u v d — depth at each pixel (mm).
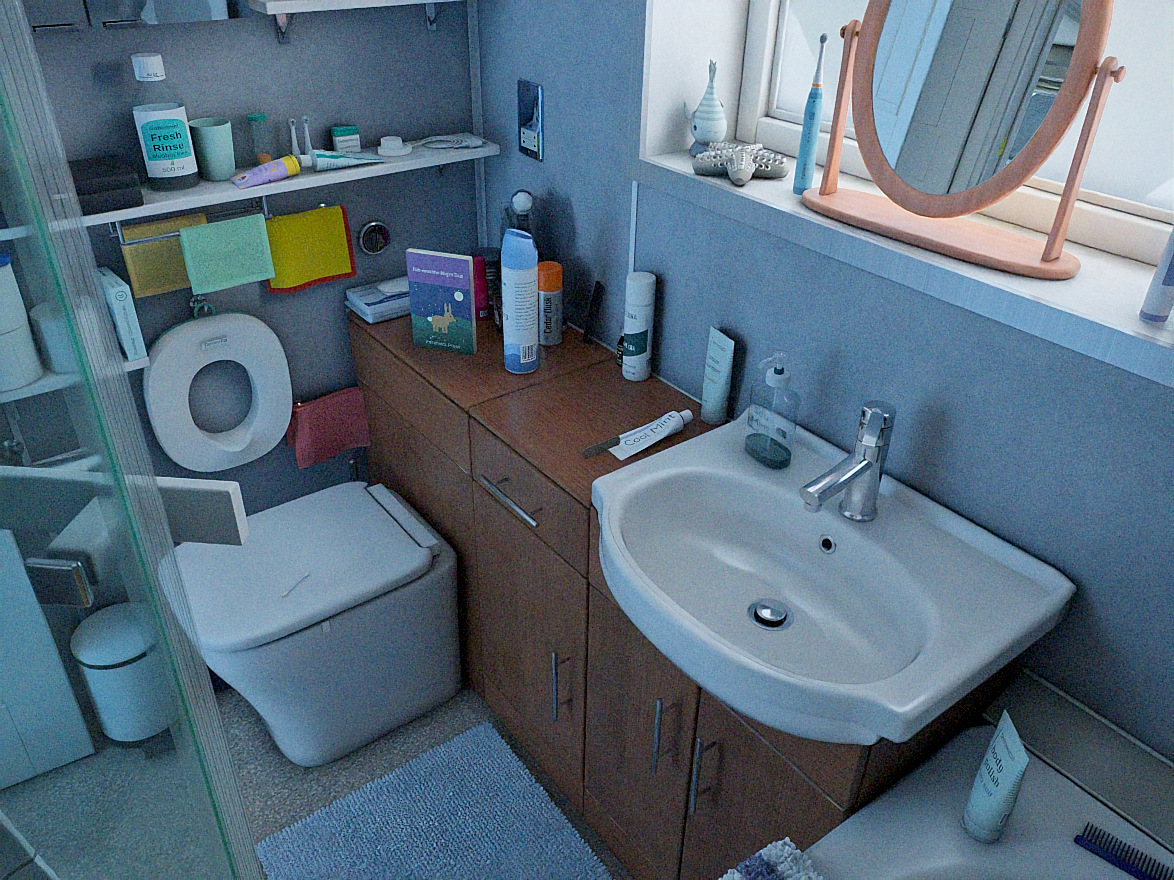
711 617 1315
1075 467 1154
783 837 1281
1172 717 1156
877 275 1299
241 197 1639
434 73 1896
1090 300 1132
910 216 1338
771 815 1288
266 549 1828
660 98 1594
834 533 1325
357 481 2038
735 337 1569
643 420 1631
